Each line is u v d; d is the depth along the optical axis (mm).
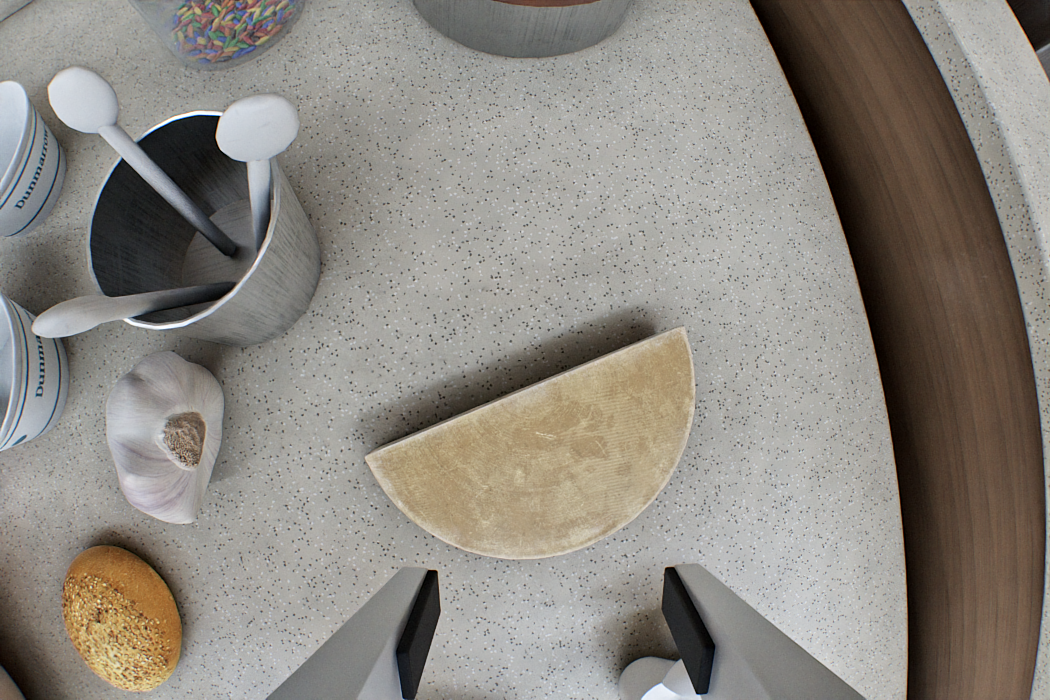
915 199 262
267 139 142
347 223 264
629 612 266
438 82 275
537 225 275
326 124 266
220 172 223
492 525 235
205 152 204
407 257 266
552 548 237
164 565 239
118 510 238
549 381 239
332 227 263
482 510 235
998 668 227
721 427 278
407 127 271
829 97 305
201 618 239
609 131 284
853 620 280
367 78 271
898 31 227
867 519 286
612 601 265
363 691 64
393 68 273
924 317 279
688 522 273
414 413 261
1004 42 185
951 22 180
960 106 197
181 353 249
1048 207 177
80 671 223
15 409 184
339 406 257
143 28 256
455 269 269
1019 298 206
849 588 281
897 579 286
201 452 216
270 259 184
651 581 268
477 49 274
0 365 228
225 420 250
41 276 239
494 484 235
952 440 271
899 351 307
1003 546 232
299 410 255
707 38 297
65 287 241
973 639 253
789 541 279
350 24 272
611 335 275
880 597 284
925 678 297
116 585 209
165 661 214
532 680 257
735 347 282
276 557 248
